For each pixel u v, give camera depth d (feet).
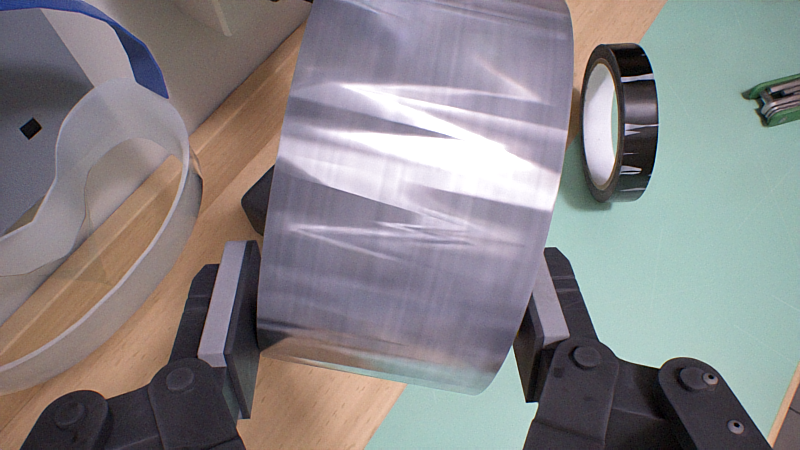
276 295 0.442
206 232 1.669
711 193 1.678
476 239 0.419
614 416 0.399
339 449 1.413
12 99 1.058
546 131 0.419
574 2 2.005
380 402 1.457
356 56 0.418
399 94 0.414
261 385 1.482
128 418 0.396
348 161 0.409
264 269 0.431
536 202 0.417
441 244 0.420
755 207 1.656
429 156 0.412
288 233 0.419
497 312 0.439
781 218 1.639
